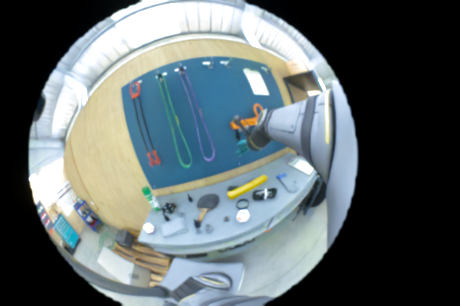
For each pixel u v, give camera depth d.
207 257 0.571
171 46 0.408
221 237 0.320
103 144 0.682
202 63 0.493
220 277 0.074
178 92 0.579
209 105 0.612
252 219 0.345
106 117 0.604
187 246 0.332
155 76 0.522
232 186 0.656
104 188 0.850
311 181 0.267
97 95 0.497
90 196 0.954
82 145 0.662
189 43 0.399
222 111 0.624
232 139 0.684
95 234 0.714
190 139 0.683
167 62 0.489
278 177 0.497
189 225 0.449
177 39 0.500
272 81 0.488
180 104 0.608
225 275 0.096
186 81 0.552
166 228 0.427
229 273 0.101
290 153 0.686
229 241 0.319
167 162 0.730
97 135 0.648
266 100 0.573
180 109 0.619
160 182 0.781
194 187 0.814
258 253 0.428
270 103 0.578
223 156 0.722
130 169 0.762
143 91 0.559
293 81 0.339
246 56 0.425
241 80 0.533
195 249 0.324
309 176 0.281
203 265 0.171
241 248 0.547
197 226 0.411
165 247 0.346
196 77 0.541
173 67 0.503
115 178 0.795
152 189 0.804
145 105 0.597
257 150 0.232
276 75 0.452
